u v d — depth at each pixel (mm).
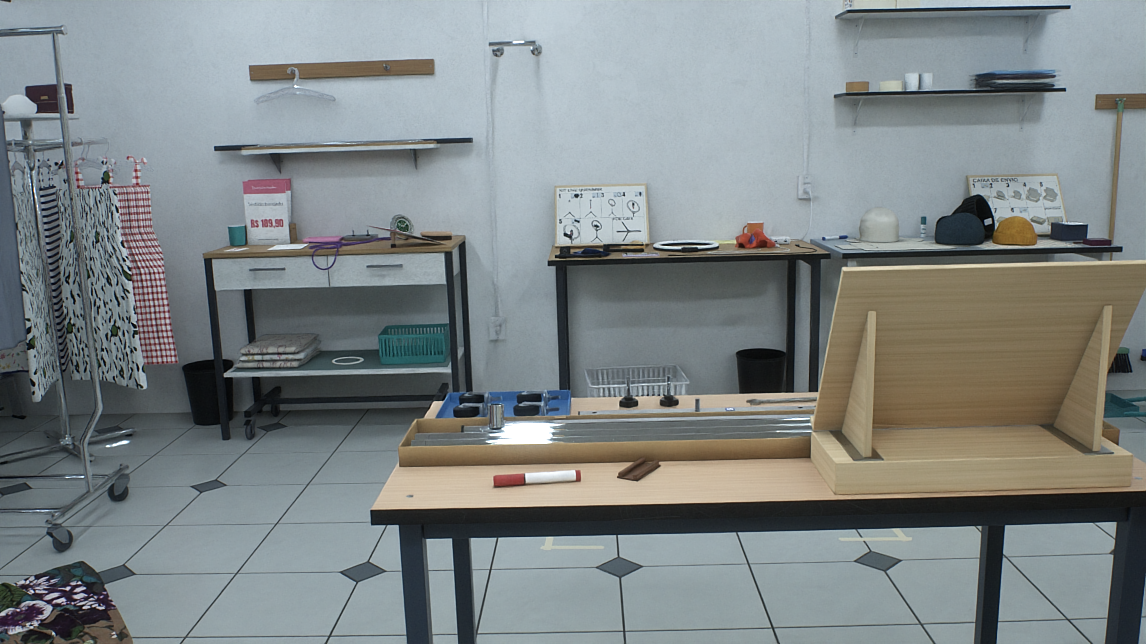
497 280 4708
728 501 1398
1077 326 1397
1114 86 4499
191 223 4685
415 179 4630
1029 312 1379
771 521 1441
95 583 2929
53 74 4556
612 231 4517
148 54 4533
